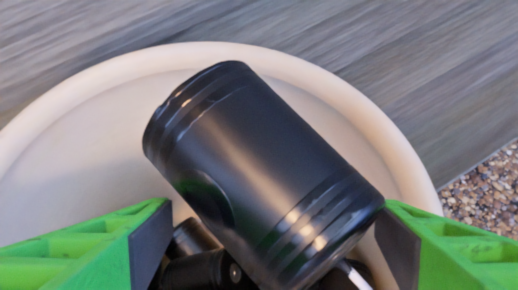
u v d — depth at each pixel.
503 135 1.128
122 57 0.196
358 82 0.466
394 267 0.094
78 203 0.252
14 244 0.073
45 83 0.248
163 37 0.269
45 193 0.218
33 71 0.238
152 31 0.262
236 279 0.287
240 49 0.196
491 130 1.000
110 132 0.232
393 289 0.233
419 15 0.421
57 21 0.226
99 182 0.259
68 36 0.235
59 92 0.188
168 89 0.223
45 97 0.186
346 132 0.204
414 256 0.081
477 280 0.058
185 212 0.360
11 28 0.215
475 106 0.772
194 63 0.201
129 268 0.083
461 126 0.808
